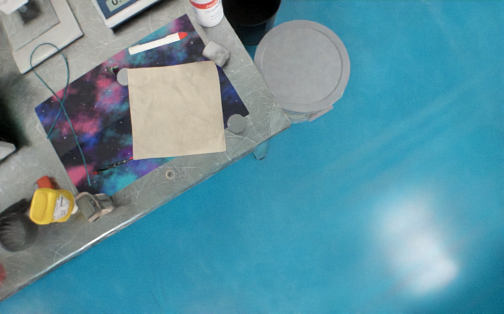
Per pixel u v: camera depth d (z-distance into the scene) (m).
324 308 1.684
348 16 1.787
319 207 1.719
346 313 1.682
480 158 1.735
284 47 1.397
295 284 1.692
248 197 1.722
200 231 1.711
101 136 0.934
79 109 0.939
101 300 1.686
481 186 1.724
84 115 0.939
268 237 1.709
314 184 1.726
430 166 1.732
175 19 0.958
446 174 1.729
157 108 0.939
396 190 1.724
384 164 1.733
